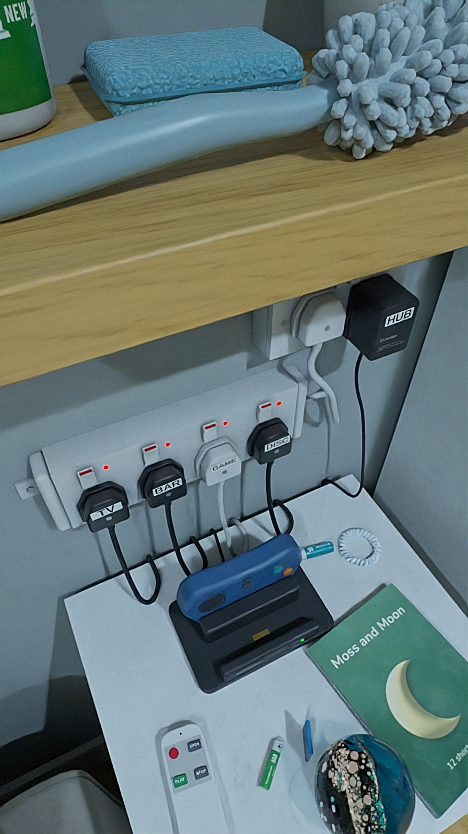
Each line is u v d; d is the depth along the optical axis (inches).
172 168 8.99
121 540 25.81
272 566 23.00
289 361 22.52
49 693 33.78
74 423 19.31
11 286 6.65
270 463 23.51
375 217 8.58
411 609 24.64
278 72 10.63
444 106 8.73
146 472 20.55
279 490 29.65
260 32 11.51
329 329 18.76
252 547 27.39
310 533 27.94
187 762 20.42
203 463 21.45
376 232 8.81
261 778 20.46
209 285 7.98
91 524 20.05
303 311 18.46
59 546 23.86
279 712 22.22
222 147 8.16
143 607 25.24
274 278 8.47
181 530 27.73
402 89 8.03
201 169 8.97
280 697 22.61
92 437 19.75
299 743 21.46
